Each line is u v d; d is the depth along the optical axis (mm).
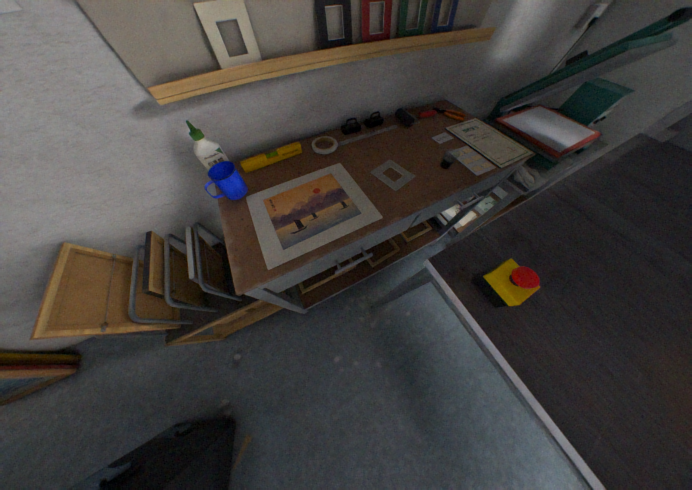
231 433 835
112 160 467
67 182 453
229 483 771
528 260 373
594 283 344
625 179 499
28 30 270
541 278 353
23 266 558
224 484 740
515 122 907
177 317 739
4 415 875
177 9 324
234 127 555
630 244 388
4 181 390
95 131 407
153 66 367
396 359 1024
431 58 663
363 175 581
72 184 462
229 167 510
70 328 438
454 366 997
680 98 775
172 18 329
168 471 553
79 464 790
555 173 840
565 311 319
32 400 912
